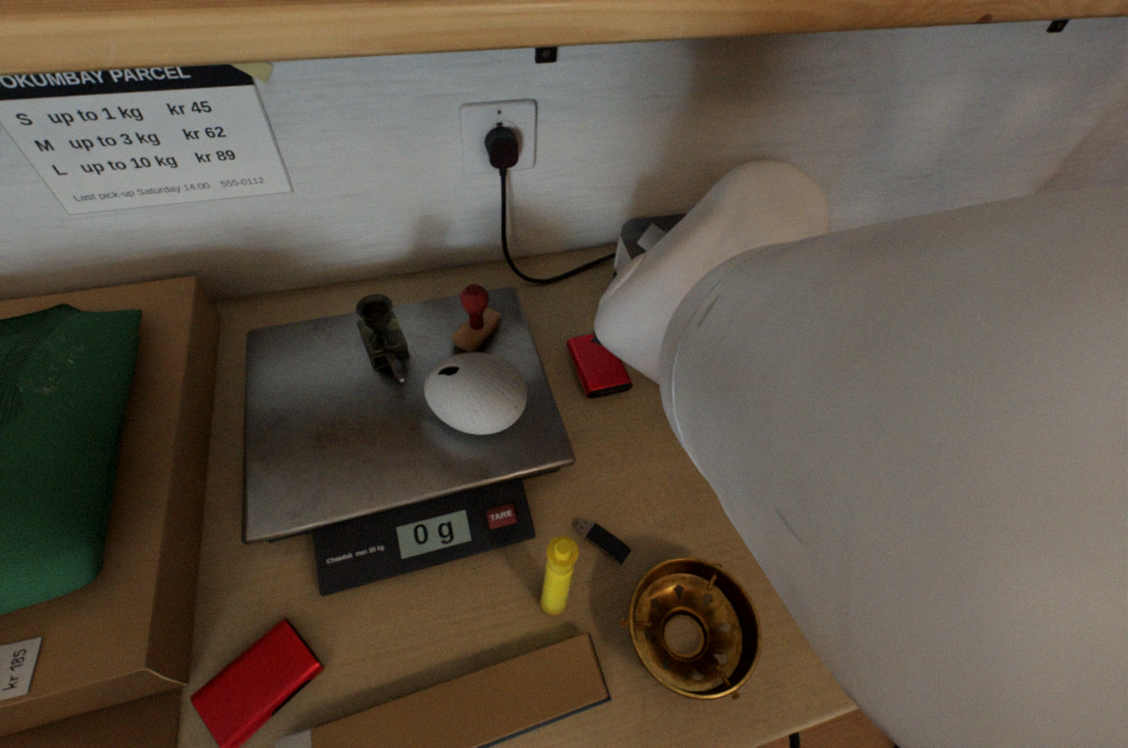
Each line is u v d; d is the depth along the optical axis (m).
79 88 0.494
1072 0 0.351
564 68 0.604
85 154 0.535
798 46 0.662
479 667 0.479
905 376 0.061
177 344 0.572
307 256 0.694
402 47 0.264
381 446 0.552
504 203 0.682
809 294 0.094
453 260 0.763
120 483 0.481
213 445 0.582
